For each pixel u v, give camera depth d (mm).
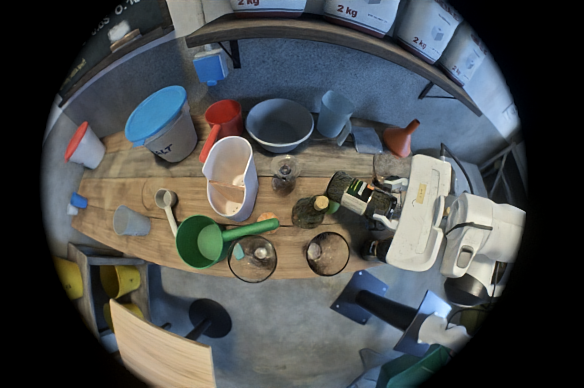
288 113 538
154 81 373
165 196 415
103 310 352
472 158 813
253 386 582
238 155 374
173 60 325
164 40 249
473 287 82
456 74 182
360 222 439
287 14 171
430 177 180
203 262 328
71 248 269
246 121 449
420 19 113
